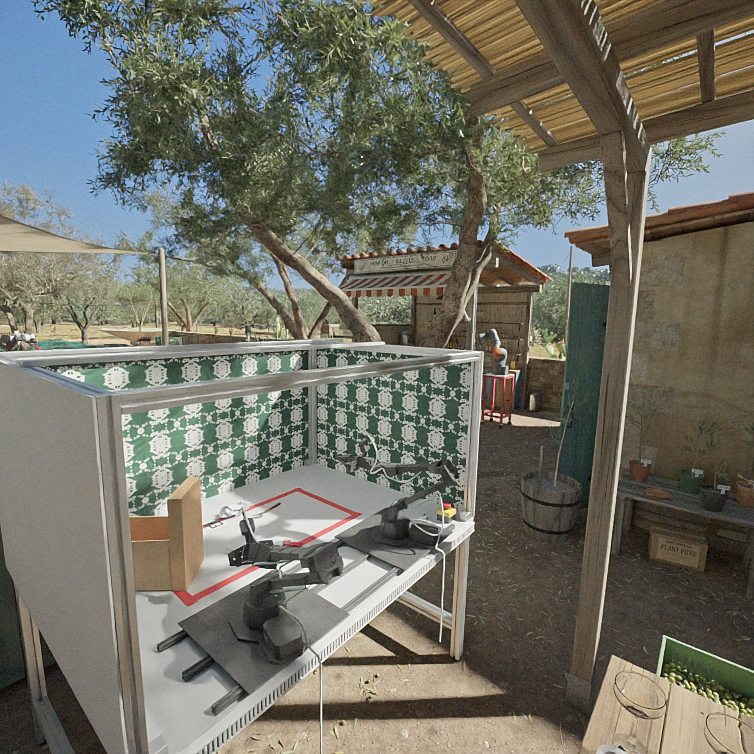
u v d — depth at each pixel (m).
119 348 1.762
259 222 3.629
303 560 1.080
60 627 1.059
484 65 1.251
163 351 1.914
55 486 0.935
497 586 2.774
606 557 1.760
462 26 1.125
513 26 1.126
